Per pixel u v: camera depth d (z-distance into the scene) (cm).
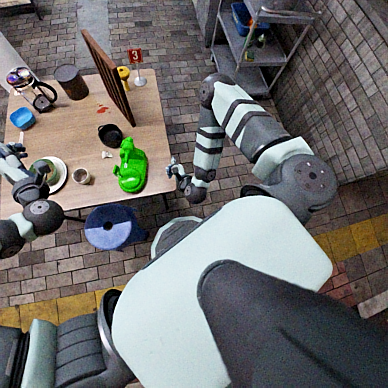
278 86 186.3
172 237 127.3
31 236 30.4
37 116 85.3
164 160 87.2
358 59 106.0
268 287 9.7
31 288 128.2
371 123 107.7
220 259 20.9
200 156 51.2
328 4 114.0
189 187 55.3
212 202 162.8
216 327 11.0
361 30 99.3
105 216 106.0
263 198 24.8
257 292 9.6
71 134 85.0
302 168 28.1
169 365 17.4
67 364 18.1
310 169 28.1
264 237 22.0
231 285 12.7
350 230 172.2
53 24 195.3
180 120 179.8
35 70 176.0
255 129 33.0
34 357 16.8
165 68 194.9
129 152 70.9
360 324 5.2
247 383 6.2
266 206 23.6
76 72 79.8
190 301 19.3
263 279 11.0
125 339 17.7
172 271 20.9
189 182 59.0
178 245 24.1
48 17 197.3
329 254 163.4
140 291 20.2
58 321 125.4
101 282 135.9
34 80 72.1
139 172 79.8
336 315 6.0
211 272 19.0
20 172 34.1
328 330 5.3
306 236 22.8
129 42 199.3
